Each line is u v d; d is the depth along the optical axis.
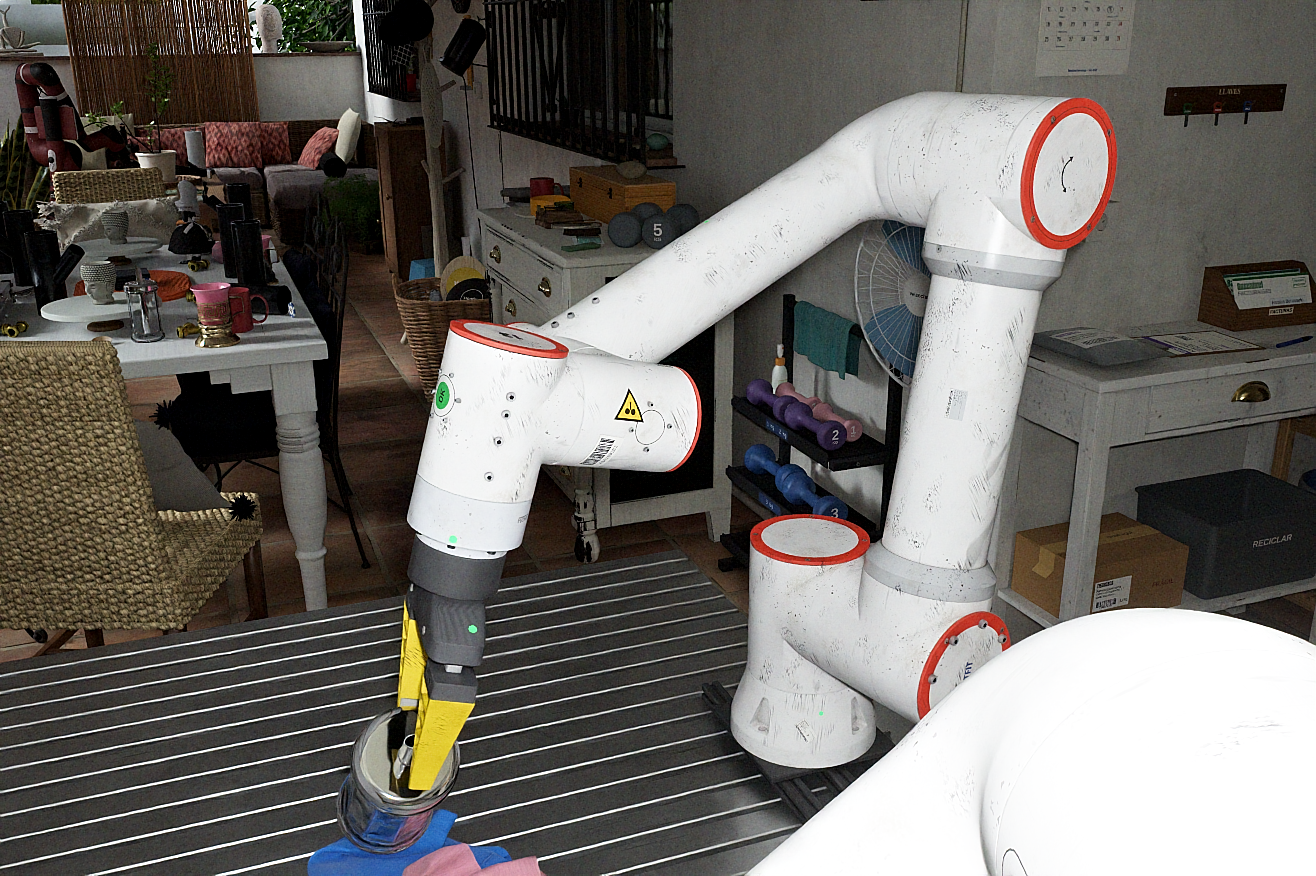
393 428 4.622
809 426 2.895
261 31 9.832
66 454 2.148
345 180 8.273
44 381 2.082
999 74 2.442
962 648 1.011
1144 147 2.634
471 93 6.623
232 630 1.488
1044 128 0.897
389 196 7.013
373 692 1.346
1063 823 0.290
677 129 3.990
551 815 1.133
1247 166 2.760
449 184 7.462
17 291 3.369
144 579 2.253
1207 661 0.301
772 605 1.135
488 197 6.559
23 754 1.236
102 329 2.904
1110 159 0.955
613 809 1.141
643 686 1.364
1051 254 0.948
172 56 9.561
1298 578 2.798
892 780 0.384
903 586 1.008
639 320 0.927
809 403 3.044
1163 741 0.282
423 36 5.180
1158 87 2.599
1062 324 2.699
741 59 3.484
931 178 0.972
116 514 2.195
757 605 1.154
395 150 6.919
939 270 0.975
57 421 2.119
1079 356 2.423
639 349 0.930
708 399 3.427
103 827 1.121
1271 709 0.279
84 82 9.330
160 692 1.350
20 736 1.268
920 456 1.001
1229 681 0.292
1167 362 2.459
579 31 4.325
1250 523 2.661
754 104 3.443
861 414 3.099
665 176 4.140
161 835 1.116
